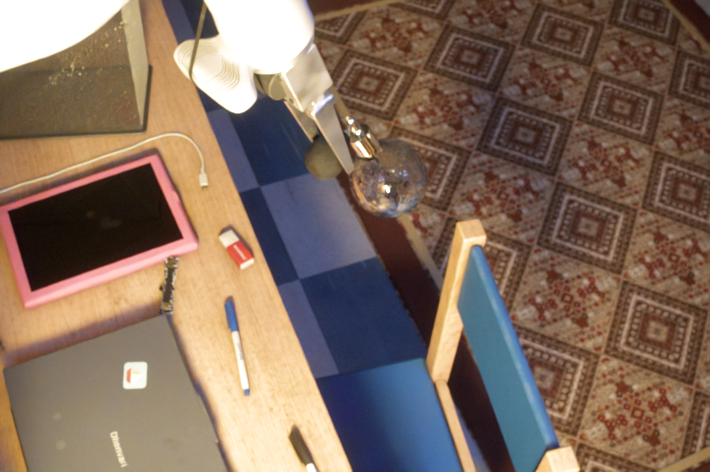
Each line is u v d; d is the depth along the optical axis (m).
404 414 1.498
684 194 2.363
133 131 1.447
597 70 2.640
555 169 2.407
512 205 2.334
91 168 1.407
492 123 2.503
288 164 2.412
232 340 1.231
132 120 1.461
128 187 1.362
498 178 2.386
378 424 1.487
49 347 1.221
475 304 1.268
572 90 2.587
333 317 2.138
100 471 1.091
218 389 1.187
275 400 1.179
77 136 1.442
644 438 1.951
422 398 1.515
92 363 1.179
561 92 2.581
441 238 2.270
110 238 1.307
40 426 1.124
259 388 1.189
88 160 1.417
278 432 1.152
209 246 1.321
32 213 1.333
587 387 2.027
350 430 1.481
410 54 2.663
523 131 2.487
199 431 1.125
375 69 2.623
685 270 2.218
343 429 1.482
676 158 2.439
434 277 2.200
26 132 1.446
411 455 1.455
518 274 2.208
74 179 1.394
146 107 1.479
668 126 2.511
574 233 2.283
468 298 1.295
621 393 2.017
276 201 2.339
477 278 1.240
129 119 1.428
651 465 1.913
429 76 2.609
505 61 2.653
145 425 1.128
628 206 2.336
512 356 1.155
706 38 2.742
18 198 1.372
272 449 1.139
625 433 1.959
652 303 2.160
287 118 2.510
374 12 2.775
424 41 2.698
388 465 1.445
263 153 2.434
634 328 2.119
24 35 0.521
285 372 1.203
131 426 1.127
